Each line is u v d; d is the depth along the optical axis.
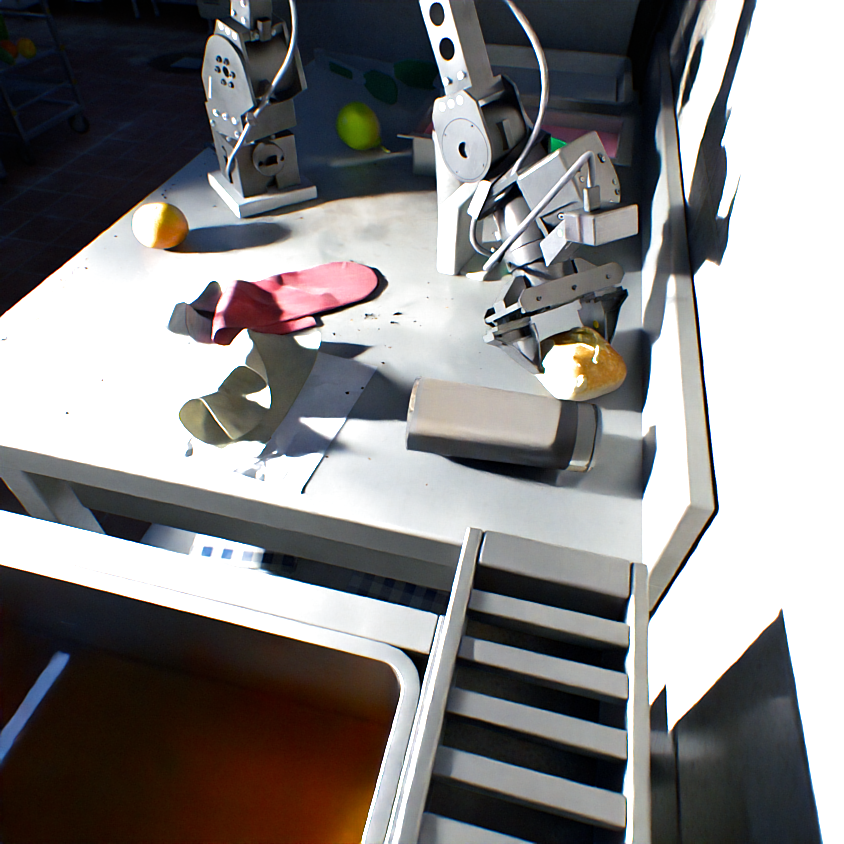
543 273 0.569
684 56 0.861
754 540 0.316
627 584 0.272
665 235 0.628
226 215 0.820
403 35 1.259
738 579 0.327
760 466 0.326
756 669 0.286
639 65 1.598
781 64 0.420
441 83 1.011
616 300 0.617
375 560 0.650
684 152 0.721
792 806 0.235
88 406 0.566
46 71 3.896
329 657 0.426
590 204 0.477
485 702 0.237
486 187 0.564
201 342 0.621
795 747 0.241
